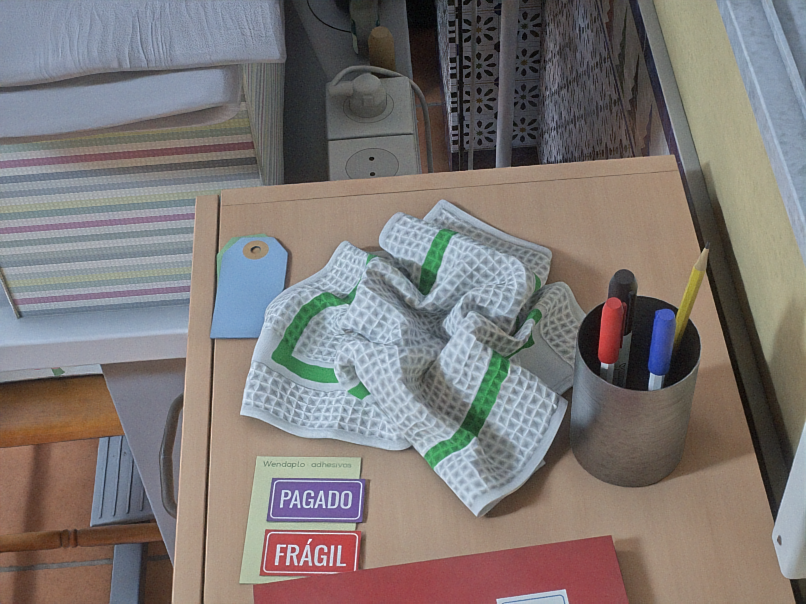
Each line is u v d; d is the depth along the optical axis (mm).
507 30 1987
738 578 808
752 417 931
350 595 799
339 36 1458
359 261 955
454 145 2222
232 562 832
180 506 863
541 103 2124
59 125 940
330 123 1323
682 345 829
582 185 1027
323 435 882
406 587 801
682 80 1135
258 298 966
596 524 837
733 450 866
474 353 860
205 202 1039
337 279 968
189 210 1131
